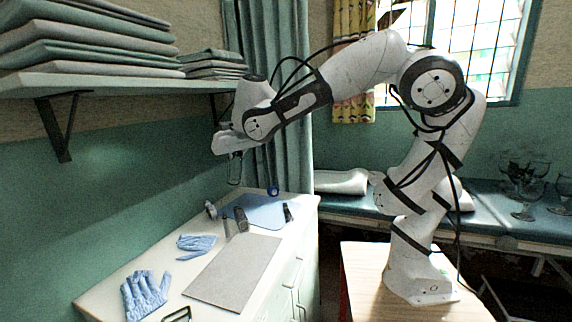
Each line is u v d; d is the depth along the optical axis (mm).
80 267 527
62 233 492
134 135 634
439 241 1515
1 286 408
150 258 642
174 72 506
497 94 1268
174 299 499
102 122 556
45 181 461
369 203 1157
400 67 433
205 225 797
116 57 386
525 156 1258
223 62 679
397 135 1506
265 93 595
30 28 304
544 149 1214
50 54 312
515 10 1160
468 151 1367
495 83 1312
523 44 1131
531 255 1313
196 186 872
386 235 1773
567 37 1045
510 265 1470
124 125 606
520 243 877
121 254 616
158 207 719
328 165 1786
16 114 417
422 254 602
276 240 676
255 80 576
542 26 1069
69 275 507
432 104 379
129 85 397
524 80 1165
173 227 779
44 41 299
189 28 795
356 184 1211
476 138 1329
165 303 490
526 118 1205
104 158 565
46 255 468
